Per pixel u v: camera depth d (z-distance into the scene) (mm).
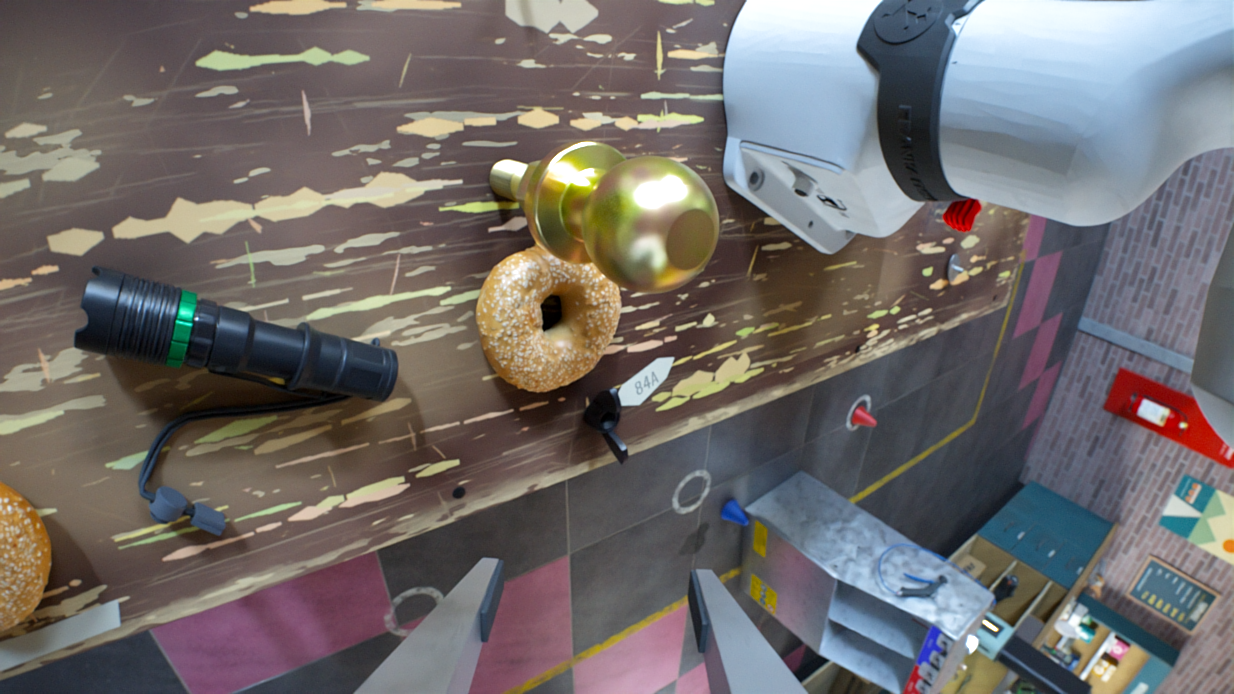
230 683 1166
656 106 339
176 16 187
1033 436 4697
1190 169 3334
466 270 313
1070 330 4167
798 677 3270
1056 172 241
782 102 339
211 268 236
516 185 275
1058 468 4689
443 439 348
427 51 253
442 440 347
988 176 274
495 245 317
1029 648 2676
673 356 436
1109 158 221
